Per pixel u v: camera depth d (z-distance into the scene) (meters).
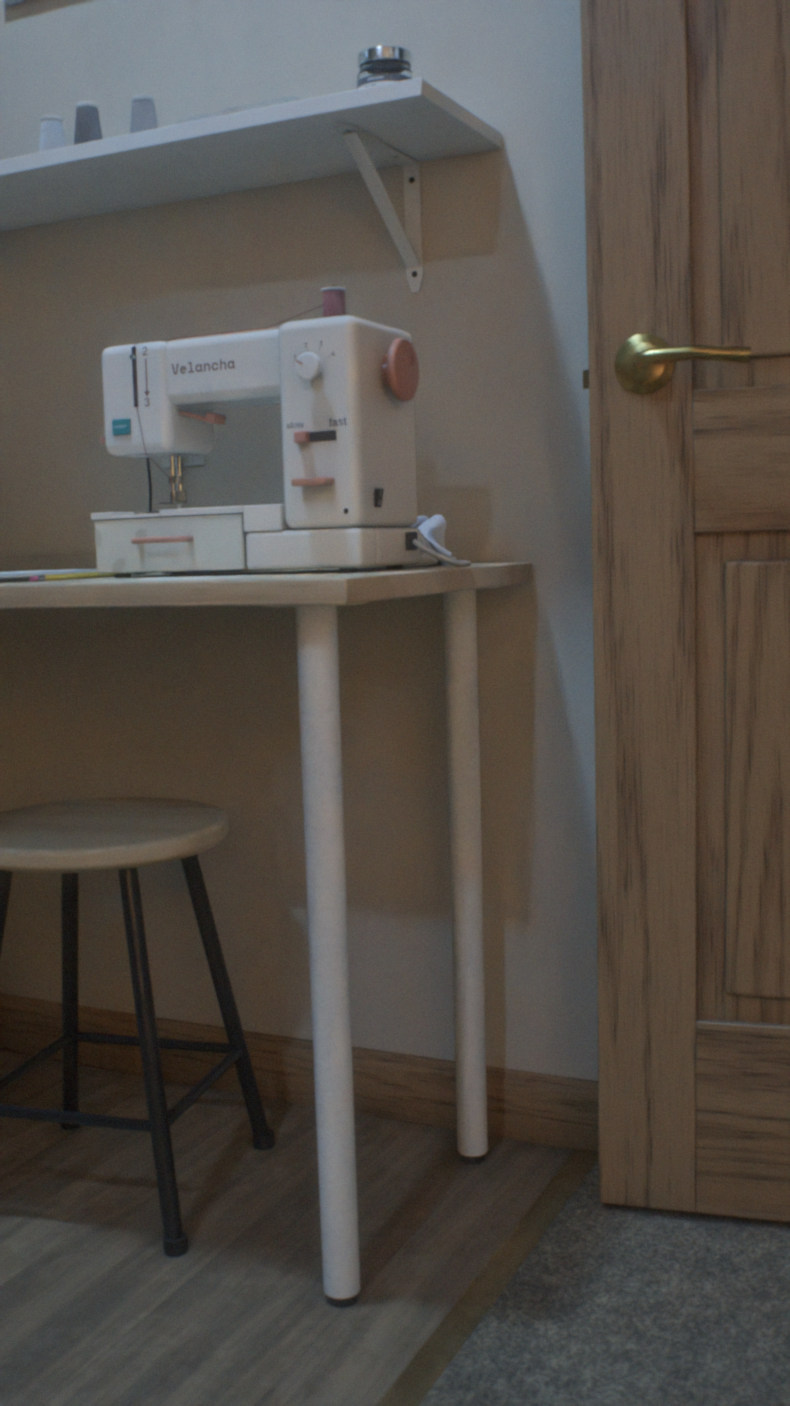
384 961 1.864
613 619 1.507
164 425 1.490
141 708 1.990
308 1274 1.476
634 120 1.437
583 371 1.507
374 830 1.847
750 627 1.466
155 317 1.903
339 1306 1.408
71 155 1.648
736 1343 1.316
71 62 1.916
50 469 2.012
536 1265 1.479
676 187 1.432
